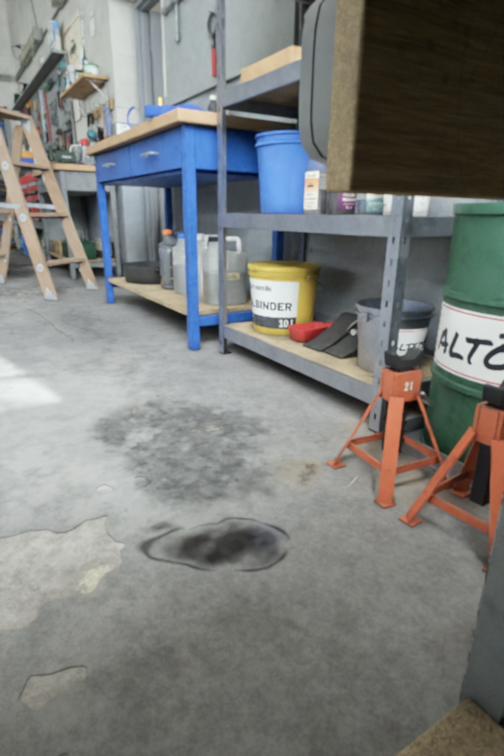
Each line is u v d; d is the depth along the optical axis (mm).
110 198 3989
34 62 5992
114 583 743
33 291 3434
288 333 1772
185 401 1464
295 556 807
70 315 2652
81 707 557
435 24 181
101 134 3955
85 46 4134
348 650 634
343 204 1384
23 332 2269
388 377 975
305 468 1087
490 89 206
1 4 6930
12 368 1750
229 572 769
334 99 182
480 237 927
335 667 610
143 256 4170
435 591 736
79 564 784
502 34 201
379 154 185
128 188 3942
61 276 4233
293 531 870
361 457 1031
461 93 198
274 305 1735
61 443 1189
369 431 1277
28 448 1162
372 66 172
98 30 3786
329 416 1368
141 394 1516
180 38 2609
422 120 191
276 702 565
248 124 1815
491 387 772
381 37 170
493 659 382
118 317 2617
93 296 3255
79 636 650
